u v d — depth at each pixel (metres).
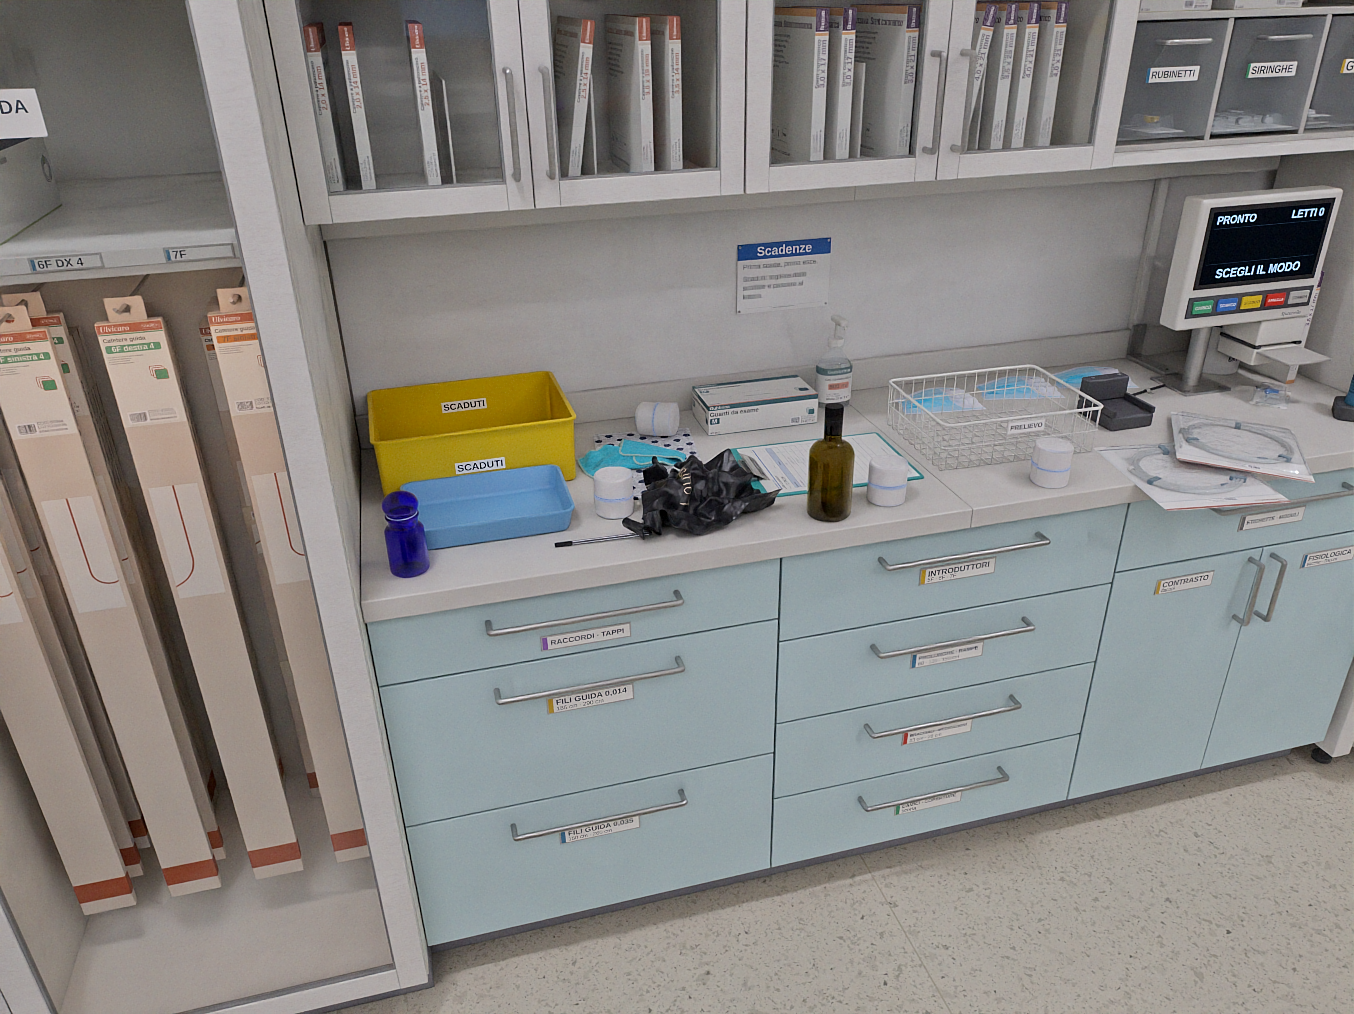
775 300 2.191
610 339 2.136
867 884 2.191
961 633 1.953
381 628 1.615
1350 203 2.181
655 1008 1.936
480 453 1.846
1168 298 2.106
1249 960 2.004
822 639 1.867
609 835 1.943
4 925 1.579
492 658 1.695
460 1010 1.940
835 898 2.159
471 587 1.598
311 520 1.419
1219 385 2.281
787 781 2.005
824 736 1.978
